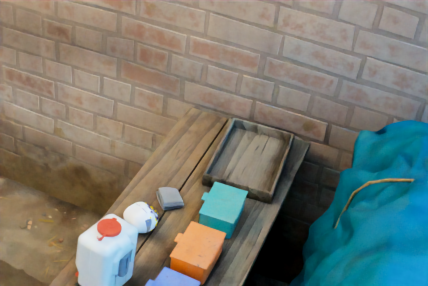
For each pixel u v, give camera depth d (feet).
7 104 8.388
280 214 7.616
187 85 7.099
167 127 7.547
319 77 6.421
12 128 8.615
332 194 7.155
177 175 6.079
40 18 7.379
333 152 6.850
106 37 7.171
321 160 6.967
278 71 6.564
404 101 6.200
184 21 6.665
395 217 4.341
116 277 4.746
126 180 8.299
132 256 4.780
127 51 7.158
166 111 7.426
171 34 6.814
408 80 6.058
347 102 6.462
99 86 7.607
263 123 7.001
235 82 6.840
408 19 5.729
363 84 6.282
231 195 5.617
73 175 8.656
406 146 5.368
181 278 4.825
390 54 5.991
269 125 6.985
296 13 6.133
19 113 8.391
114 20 6.989
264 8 6.241
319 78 6.427
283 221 7.658
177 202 5.696
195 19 6.602
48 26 7.392
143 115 7.586
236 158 6.324
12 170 9.093
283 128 6.923
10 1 7.411
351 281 3.964
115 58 7.281
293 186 7.308
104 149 8.142
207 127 6.722
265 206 5.857
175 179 6.032
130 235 4.691
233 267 5.240
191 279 4.827
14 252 8.173
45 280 7.871
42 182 8.972
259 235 5.559
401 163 5.138
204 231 5.241
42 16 7.356
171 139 6.504
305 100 6.634
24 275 7.885
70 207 8.922
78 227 8.653
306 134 6.851
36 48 7.645
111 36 7.137
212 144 6.506
